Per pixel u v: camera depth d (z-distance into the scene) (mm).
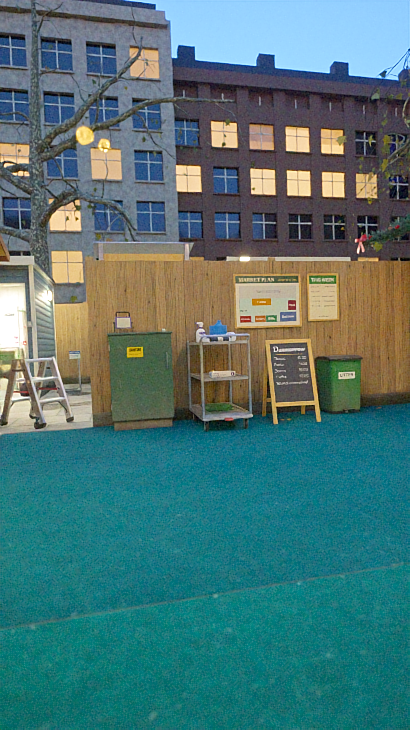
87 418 5315
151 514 2239
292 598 1468
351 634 1279
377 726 975
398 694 1060
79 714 1037
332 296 5262
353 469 2867
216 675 1142
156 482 2753
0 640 1312
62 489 2687
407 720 987
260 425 4464
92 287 4689
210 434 4121
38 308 7951
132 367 4443
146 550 1850
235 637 1285
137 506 2357
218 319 4990
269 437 3900
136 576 1645
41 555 1841
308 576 1600
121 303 4756
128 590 1553
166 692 1092
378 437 3741
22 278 7440
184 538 1950
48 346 8991
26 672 1178
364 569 1633
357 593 1482
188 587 1558
